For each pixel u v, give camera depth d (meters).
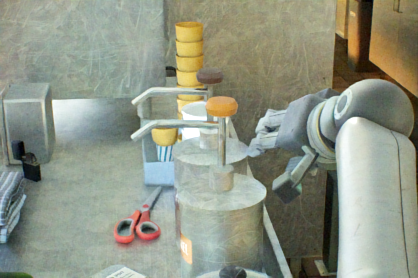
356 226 0.544
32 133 1.373
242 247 0.880
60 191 1.276
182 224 0.900
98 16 1.548
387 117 0.621
